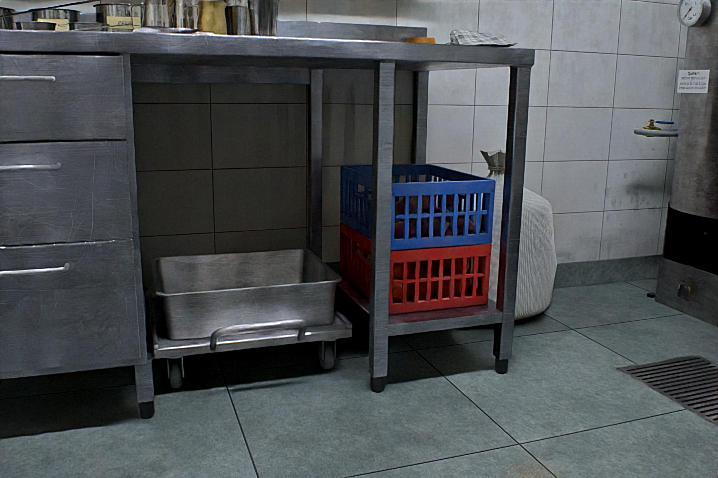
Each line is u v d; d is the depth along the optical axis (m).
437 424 1.489
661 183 2.619
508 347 1.744
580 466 1.321
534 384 1.701
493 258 2.025
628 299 2.424
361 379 1.719
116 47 1.252
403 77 2.154
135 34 1.258
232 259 1.957
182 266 1.910
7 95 1.206
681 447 1.392
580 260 2.560
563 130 2.407
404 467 1.314
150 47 1.273
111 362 1.397
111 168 1.297
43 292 1.302
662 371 1.780
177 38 1.286
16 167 1.201
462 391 1.658
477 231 1.717
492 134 2.310
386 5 2.083
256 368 1.775
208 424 1.470
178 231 2.013
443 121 2.236
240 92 1.988
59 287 1.311
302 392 1.639
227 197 2.042
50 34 1.208
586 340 2.012
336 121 2.109
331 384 1.687
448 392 1.651
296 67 1.996
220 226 2.054
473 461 1.339
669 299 2.333
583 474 1.293
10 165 1.233
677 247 2.498
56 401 1.557
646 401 1.608
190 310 1.589
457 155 2.281
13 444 1.359
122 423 1.463
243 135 2.018
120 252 1.337
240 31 1.707
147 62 1.703
